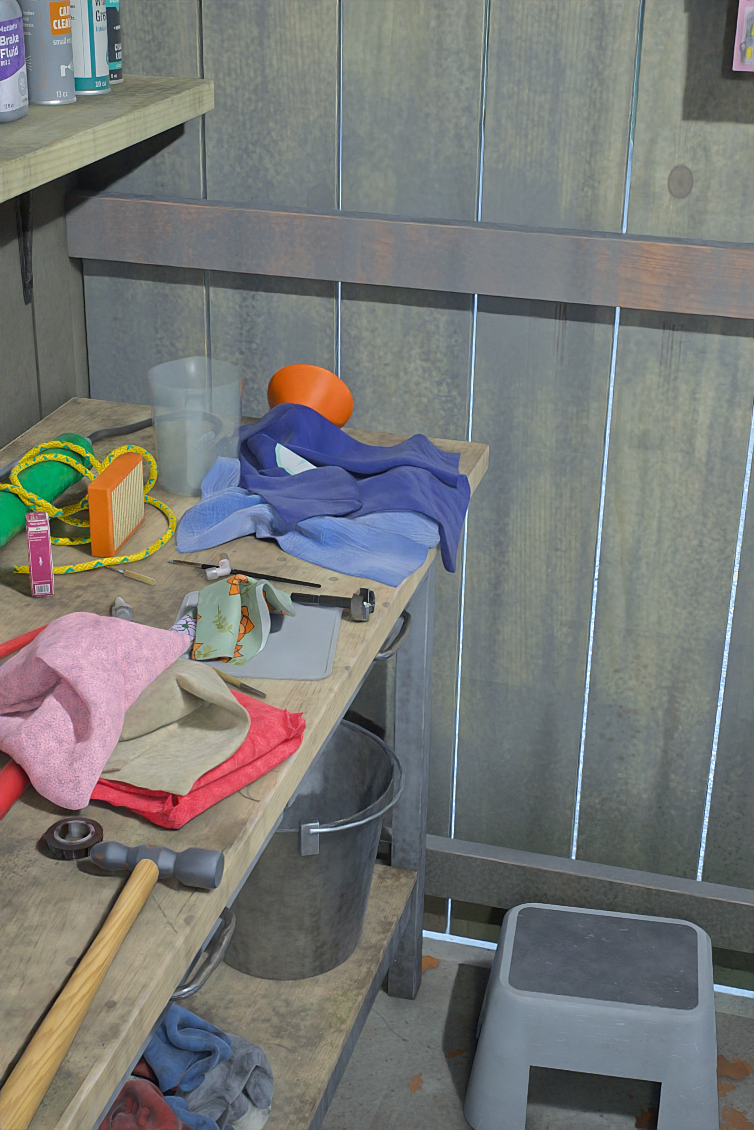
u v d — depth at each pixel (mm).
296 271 2238
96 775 1392
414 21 2099
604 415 2243
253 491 2000
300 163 2215
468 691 2476
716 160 2068
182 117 2053
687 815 2461
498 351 2247
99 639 1467
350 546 1908
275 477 2051
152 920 1272
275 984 2206
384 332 2281
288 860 2096
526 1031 2239
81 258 2365
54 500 1998
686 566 2300
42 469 1976
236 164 2240
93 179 2305
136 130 1923
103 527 1860
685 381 2194
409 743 2363
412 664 2309
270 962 2195
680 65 2034
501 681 2454
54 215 2265
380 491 1974
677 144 2073
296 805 2363
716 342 2161
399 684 2328
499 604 2403
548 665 2422
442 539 1966
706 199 2091
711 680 2361
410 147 2166
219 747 1417
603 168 2110
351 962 2251
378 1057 2436
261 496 1953
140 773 1400
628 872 2517
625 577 2332
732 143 2055
